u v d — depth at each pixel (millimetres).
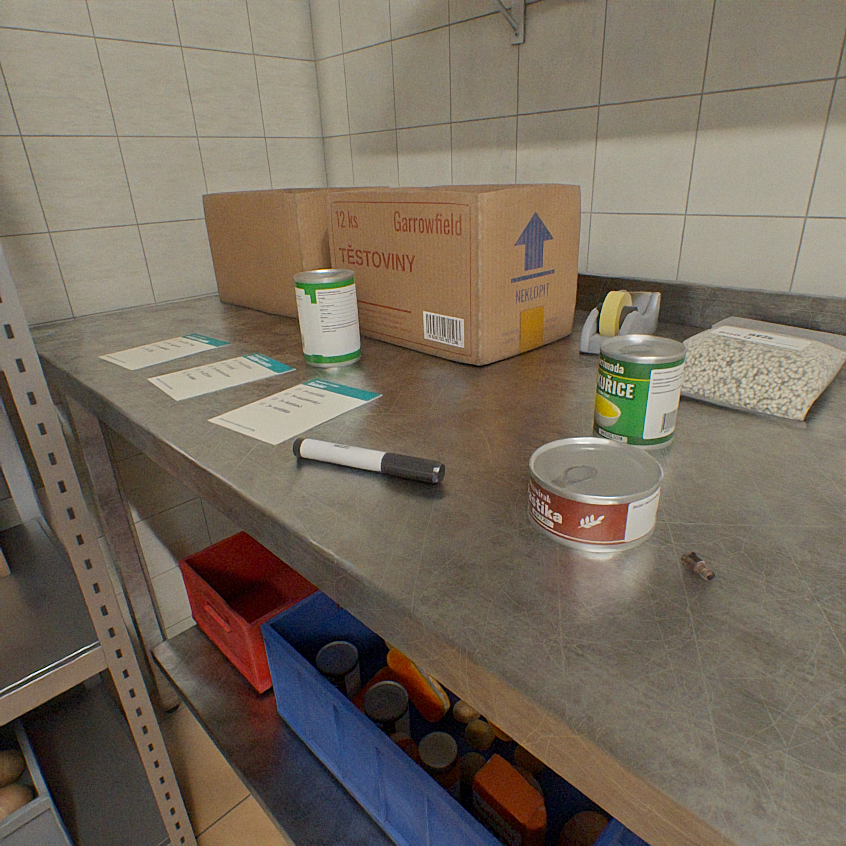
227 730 1045
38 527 1052
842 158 674
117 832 970
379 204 738
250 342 849
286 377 694
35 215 976
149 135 1066
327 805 914
